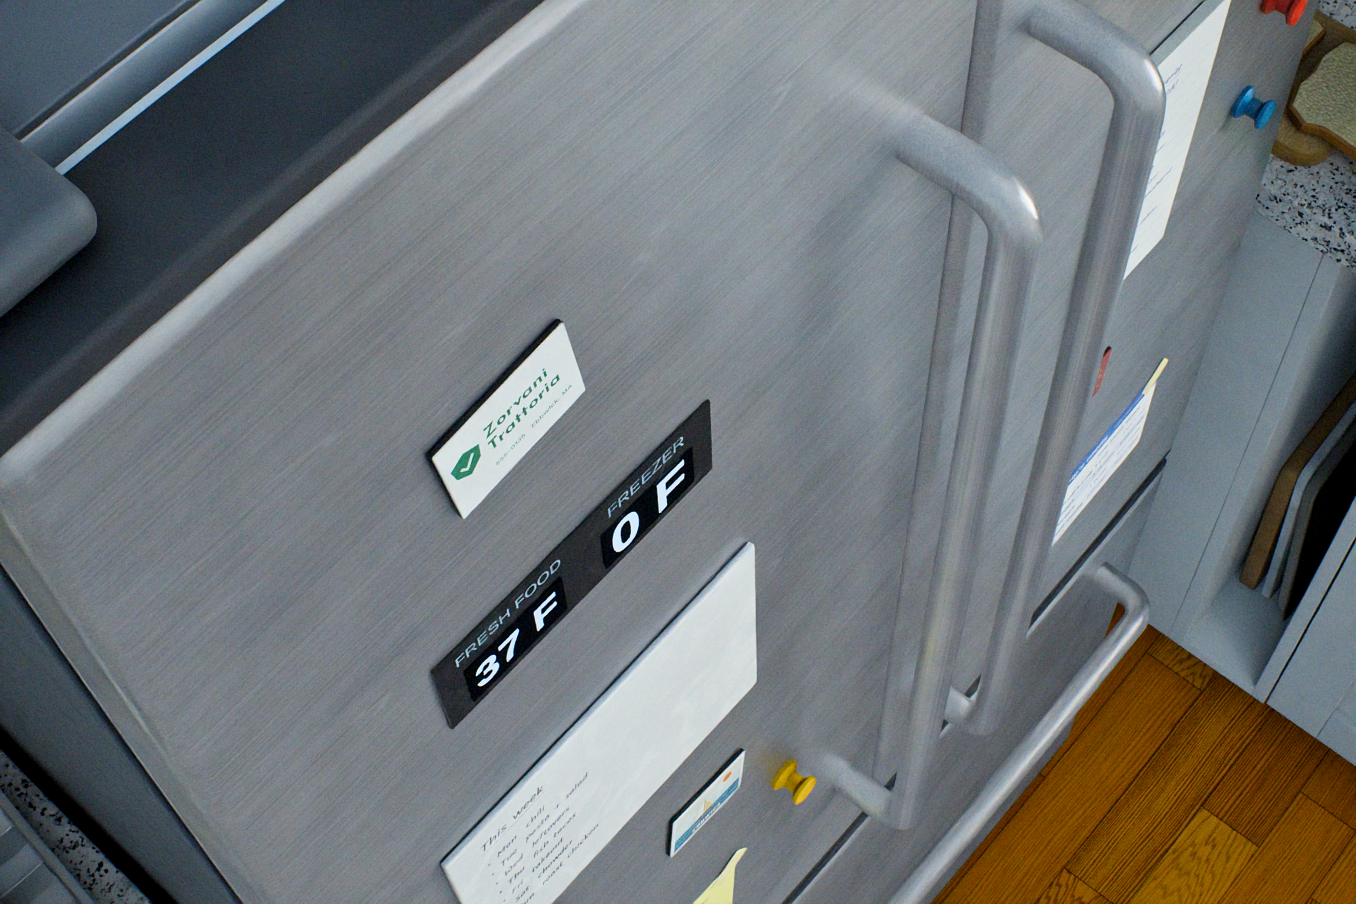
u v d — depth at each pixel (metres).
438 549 0.625
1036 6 0.769
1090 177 0.964
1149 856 2.152
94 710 0.642
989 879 2.145
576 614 0.751
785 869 1.331
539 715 0.782
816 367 0.806
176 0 0.484
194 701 0.554
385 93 0.467
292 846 0.665
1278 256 1.605
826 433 0.864
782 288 0.728
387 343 0.528
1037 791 2.200
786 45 0.615
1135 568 2.125
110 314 0.433
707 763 1.019
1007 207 0.723
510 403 0.599
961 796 1.756
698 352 0.700
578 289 0.599
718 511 0.811
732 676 0.948
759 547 0.881
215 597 0.531
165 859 0.949
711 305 0.685
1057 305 1.050
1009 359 0.798
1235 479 1.874
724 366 0.727
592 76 0.533
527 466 0.642
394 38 0.476
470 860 0.804
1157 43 0.927
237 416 0.490
